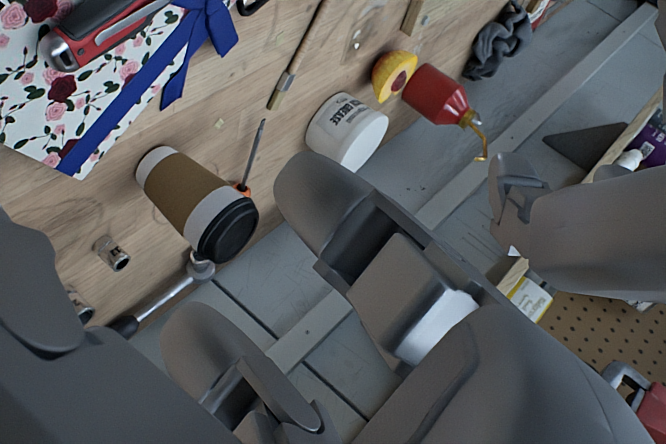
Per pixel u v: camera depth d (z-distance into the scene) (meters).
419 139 1.171
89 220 0.554
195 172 0.543
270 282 0.909
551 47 1.474
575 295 1.002
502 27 1.122
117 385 0.071
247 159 0.723
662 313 1.023
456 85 0.980
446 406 0.087
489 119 1.257
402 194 1.077
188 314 0.184
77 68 0.379
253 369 0.167
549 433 0.074
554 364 0.092
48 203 0.495
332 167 0.170
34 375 0.063
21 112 0.393
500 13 1.157
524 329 0.100
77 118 0.436
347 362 0.862
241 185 0.720
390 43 0.835
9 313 0.068
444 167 1.142
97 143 0.470
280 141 0.762
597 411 0.086
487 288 0.134
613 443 0.079
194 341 0.177
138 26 0.392
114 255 0.576
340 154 0.777
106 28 0.373
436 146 1.171
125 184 0.562
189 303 0.189
